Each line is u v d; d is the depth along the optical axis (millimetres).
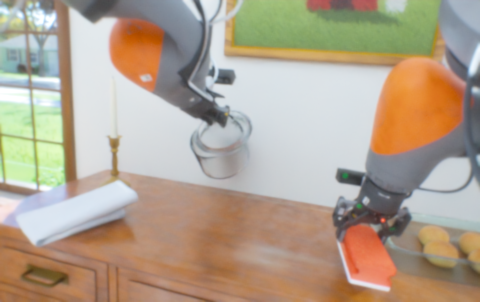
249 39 988
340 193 1016
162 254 668
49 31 1300
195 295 654
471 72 261
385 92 482
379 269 551
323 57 934
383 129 489
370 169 543
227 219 858
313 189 1037
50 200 890
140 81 554
